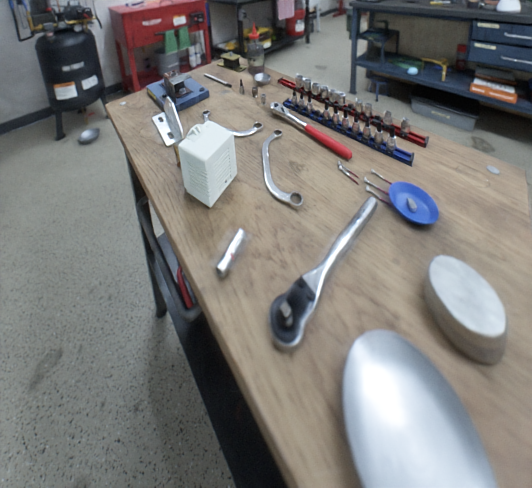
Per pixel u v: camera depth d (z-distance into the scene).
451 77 1.716
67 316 0.852
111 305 0.874
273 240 0.324
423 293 0.265
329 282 0.278
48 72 1.693
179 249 0.320
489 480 0.159
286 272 0.290
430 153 0.451
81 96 1.793
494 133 1.587
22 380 0.722
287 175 0.422
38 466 0.594
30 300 0.901
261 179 0.417
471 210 0.347
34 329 0.826
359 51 3.127
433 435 0.180
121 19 1.906
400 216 0.345
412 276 0.279
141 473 0.578
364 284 0.275
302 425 0.194
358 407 0.191
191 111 0.628
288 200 0.370
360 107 0.558
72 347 0.781
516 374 0.211
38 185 1.397
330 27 4.326
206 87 0.749
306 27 3.491
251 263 0.301
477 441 0.172
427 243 0.310
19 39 1.594
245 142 0.507
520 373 0.211
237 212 0.364
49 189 1.366
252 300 0.267
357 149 0.470
